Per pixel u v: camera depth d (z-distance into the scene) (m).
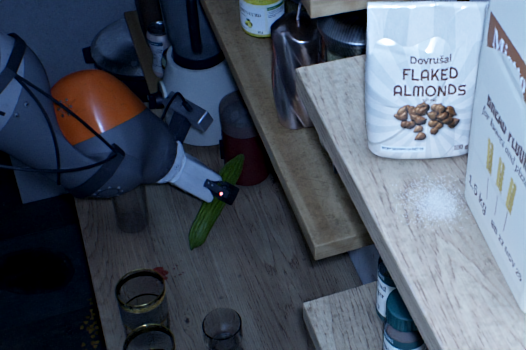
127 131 1.309
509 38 0.566
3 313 2.658
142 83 2.539
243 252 1.663
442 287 0.630
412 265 0.642
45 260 2.815
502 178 0.609
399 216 0.676
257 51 1.286
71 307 2.696
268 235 1.699
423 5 0.652
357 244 1.056
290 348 1.519
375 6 0.647
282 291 1.606
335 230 1.048
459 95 0.686
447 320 0.609
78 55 2.758
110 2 2.704
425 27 0.660
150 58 2.231
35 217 2.941
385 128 0.698
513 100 0.572
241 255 1.658
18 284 2.738
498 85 0.592
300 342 1.530
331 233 1.044
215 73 1.774
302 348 1.521
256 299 1.587
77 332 2.633
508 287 0.635
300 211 1.065
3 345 2.579
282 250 1.676
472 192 0.671
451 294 0.626
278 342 1.526
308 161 1.129
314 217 1.060
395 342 0.867
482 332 0.604
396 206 0.683
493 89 0.601
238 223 1.715
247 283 1.612
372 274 1.577
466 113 0.698
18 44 1.182
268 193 1.780
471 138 0.655
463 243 0.662
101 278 1.590
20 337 2.604
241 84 1.231
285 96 1.143
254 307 1.574
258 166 1.762
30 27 2.642
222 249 1.664
